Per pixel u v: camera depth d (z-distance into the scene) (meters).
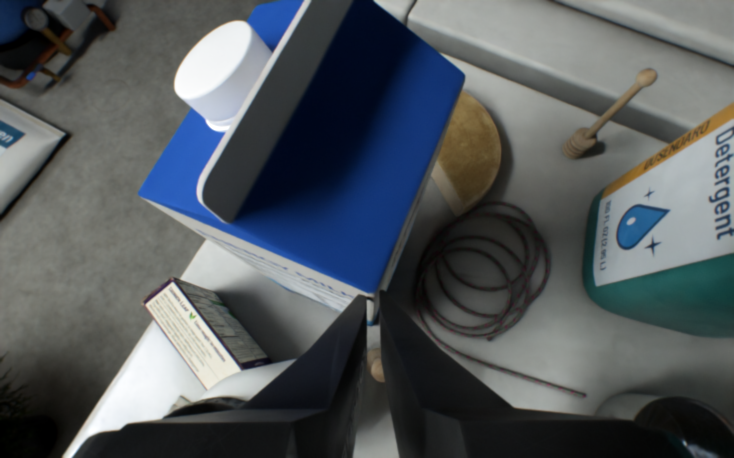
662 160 0.260
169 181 0.114
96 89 1.491
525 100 0.388
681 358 0.314
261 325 0.328
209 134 0.115
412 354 0.085
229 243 0.143
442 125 0.124
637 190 0.278
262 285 0.338
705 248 0.207
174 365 0.320
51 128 1.390
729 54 0.379
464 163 0.337
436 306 0.330
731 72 0.393
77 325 1.230
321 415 0.063
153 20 1.584
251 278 0.340
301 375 0.078
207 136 0.115
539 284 0.334
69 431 1.140
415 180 0.118
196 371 0.250
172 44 1.547
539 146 0.372
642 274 0.255
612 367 0.313
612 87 0.390
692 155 0.232
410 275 0.338
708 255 0.205
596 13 0.405
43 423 1.109
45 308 1.247
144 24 1.579
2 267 1.290
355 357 0.094
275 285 0.338
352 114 0.111
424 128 0.121
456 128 0.347
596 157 0.368
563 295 0.331
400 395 0.087
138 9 1.603
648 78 0.266
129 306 1.244
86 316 1.238
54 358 1.201
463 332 0.323
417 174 0.118
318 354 0.086
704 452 0.278
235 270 0.342
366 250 0.109
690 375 0.310
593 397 0.307
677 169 0.241
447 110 0.125
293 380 0.077
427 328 0.321
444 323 0.326
